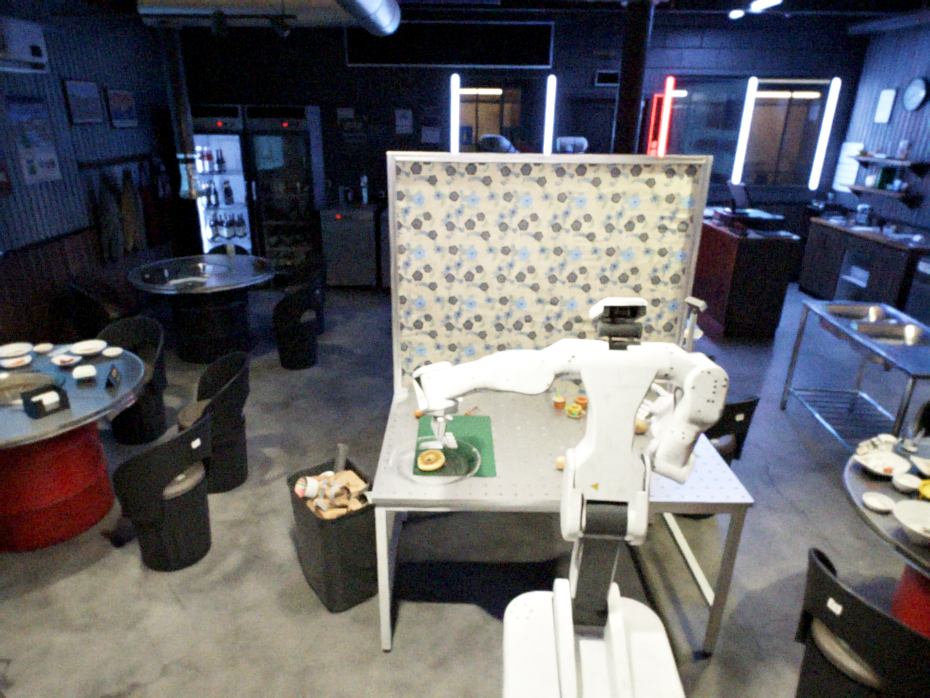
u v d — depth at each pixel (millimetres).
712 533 2970
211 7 4099
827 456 3652
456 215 2489
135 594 2559
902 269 5384
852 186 6344
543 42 6410
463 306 2634
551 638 1898
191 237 7207
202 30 6469
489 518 3062
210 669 2221
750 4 5501
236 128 6257
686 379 1540
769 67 6553
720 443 2931
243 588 2598
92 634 2363
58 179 4831
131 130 5866
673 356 1543
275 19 3526
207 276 4701
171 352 5102
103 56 5405
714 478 2146
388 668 2232
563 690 1690
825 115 6771
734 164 6993
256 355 5059
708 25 6409
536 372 1549
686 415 1562
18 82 4373
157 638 2348
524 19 6403
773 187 7054
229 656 2274
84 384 2845
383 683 2174
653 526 3016
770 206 7101
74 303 5026
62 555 2778
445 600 2546
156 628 2393
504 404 2673
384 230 6652
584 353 1558
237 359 3290
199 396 3341
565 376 1588
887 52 6149
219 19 3496
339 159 6948
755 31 6425
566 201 2466
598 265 2564
